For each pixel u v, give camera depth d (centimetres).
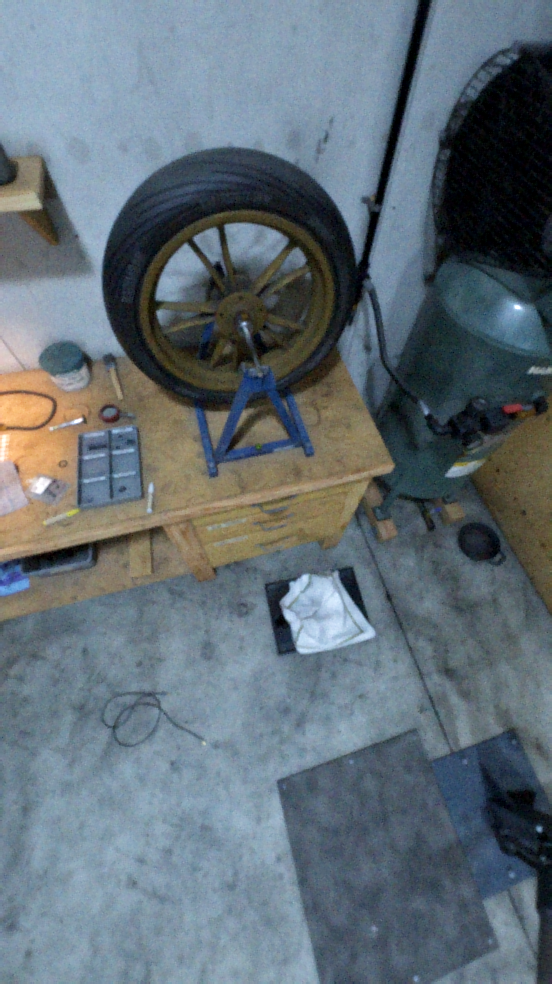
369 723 155.9
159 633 168.4
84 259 101.0
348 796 143.2
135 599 175.0
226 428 98.2
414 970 122.2
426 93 90.6
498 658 171.0
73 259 100.3
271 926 125.9
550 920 86.3
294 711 156.5
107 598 174.5
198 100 80.7
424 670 166.9
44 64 70.7
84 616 170.2
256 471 110.2
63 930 122.9
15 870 129.1
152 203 63.3
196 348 133.8
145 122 81.4
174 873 130.8
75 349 117.4
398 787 145.3
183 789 142.1
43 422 113.2
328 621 166.2
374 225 109.7
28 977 117.6
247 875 131.6
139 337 83.2
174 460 110.5
